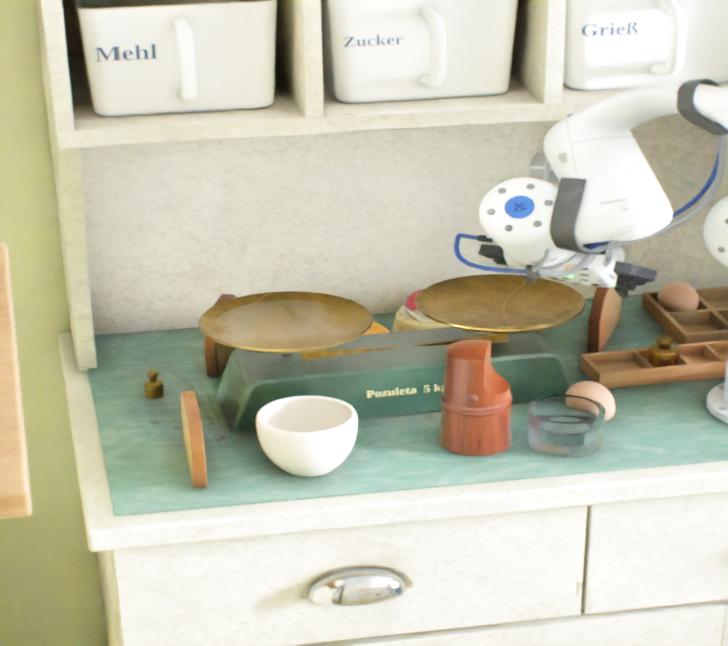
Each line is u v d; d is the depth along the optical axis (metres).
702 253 2.139
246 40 1.638
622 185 1.549
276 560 1.695
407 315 1.991
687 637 1.839
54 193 1.973
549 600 1.780
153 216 1.986
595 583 1.780
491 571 1.748
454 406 1.726
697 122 1.542
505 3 1.664
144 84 1.644
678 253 2.133
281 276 2.052
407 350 1.840
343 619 1.745
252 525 1.645
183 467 1.729
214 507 1.658
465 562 1.737
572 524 1.737
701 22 1.712
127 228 1.987
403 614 1.756
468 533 1.720
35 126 1.930
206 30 1.626
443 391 1.742
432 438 1.785
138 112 1.658
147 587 1.683
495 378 1.748
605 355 1.935
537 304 1.850
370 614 1.748
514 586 1.763
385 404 1.819
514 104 1.691
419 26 1.661
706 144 2.066
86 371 1.953
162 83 1.647
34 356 2.070
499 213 1.572
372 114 1.664
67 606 2.257
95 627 2.281
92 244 1.989
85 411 1.857
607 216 1.548
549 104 1.692
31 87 1.908
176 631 1.716
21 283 2.021
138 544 1.633
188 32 1.587
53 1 1.555
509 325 1.797
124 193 1.965
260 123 1.648
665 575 1.792
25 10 1.864
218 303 1.929
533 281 1.856
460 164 2.022
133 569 1.670
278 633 1.739
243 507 1.658
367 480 1.701
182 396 1.713
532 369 1.836
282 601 1.721
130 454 1.757
